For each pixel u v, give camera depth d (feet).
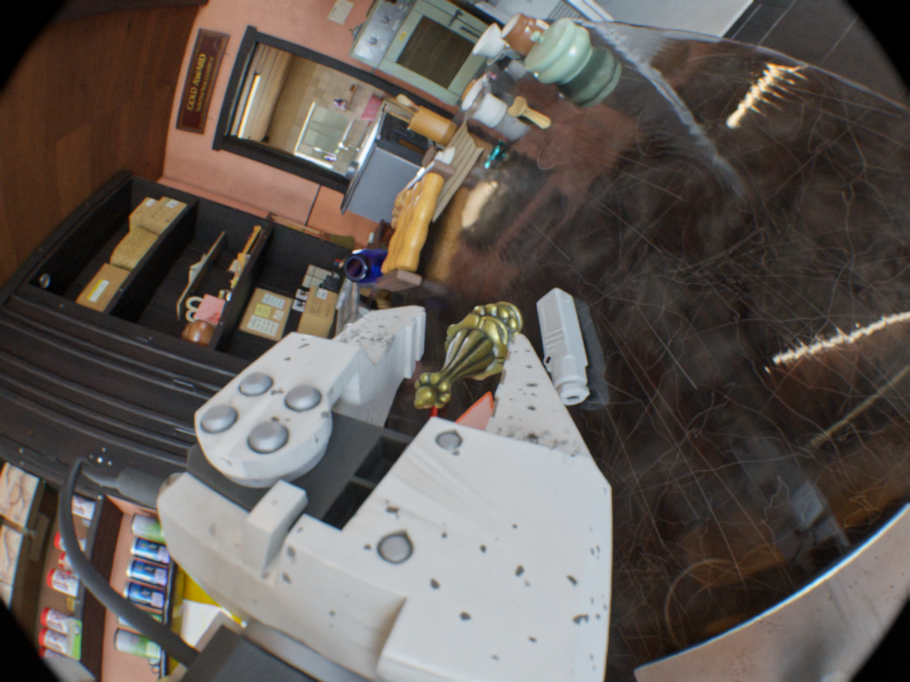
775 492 0.406
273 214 9.342
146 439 3.552
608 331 0.844
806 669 0.209
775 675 0.243
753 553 0.398
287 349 0.220
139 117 5.212
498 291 1.362
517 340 0.361
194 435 4.010
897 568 0.169
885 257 0.302
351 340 0.308
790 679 0.220
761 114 0.534
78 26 2.032
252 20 5.422
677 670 0.378
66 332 3.423
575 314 0.950
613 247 0.898
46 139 2.728
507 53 1.949
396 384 0.361
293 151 17.679
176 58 5.292
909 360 0.252
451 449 0.177
